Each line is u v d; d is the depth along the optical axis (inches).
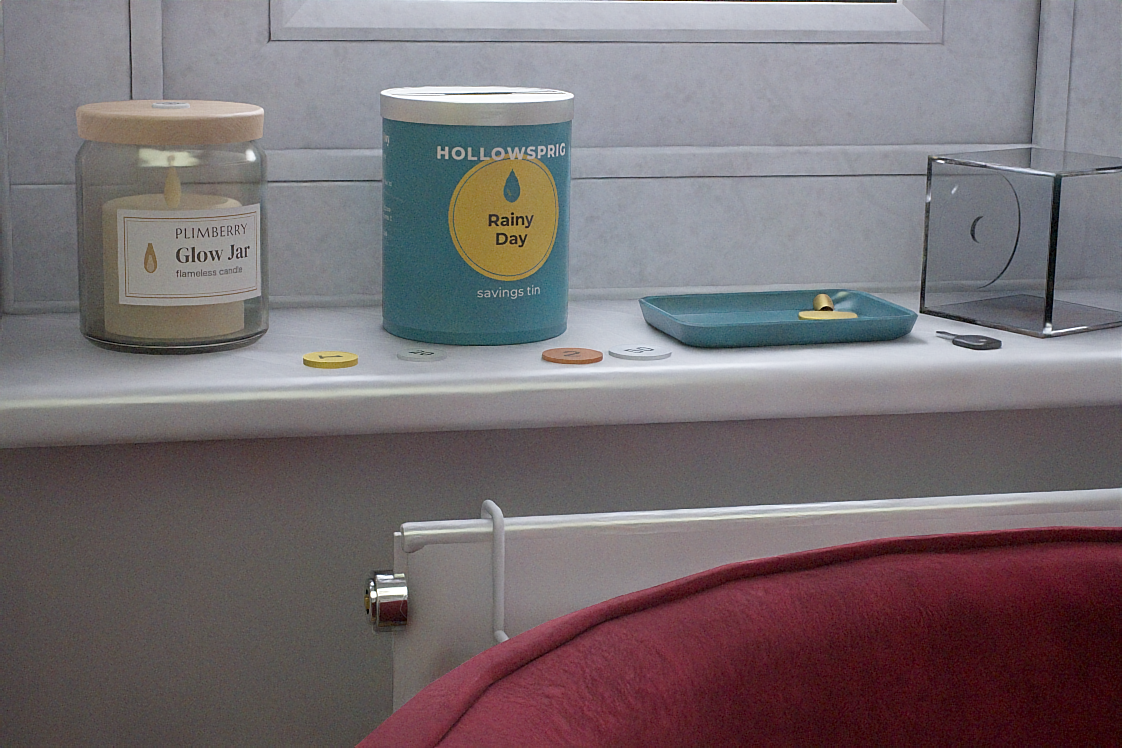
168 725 35.93
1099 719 27.07
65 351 35.62
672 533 33.84
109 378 33.63
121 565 35.17
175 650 35.68
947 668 26.44
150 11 38.43
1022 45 43.02
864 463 37.92
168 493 35.11
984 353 36.85
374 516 36.01
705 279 41.94
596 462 36.73
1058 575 27.25
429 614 33.04
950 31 42.60
